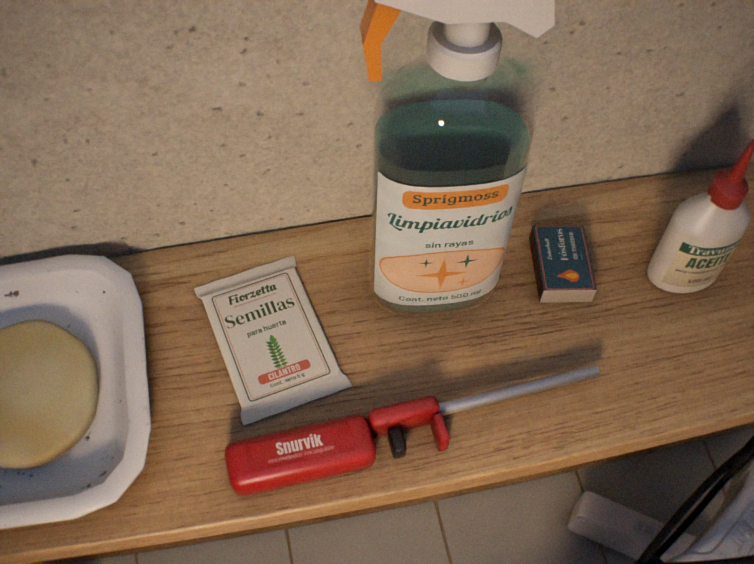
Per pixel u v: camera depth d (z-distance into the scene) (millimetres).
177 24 409
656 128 561
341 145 512
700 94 539
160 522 451
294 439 458
